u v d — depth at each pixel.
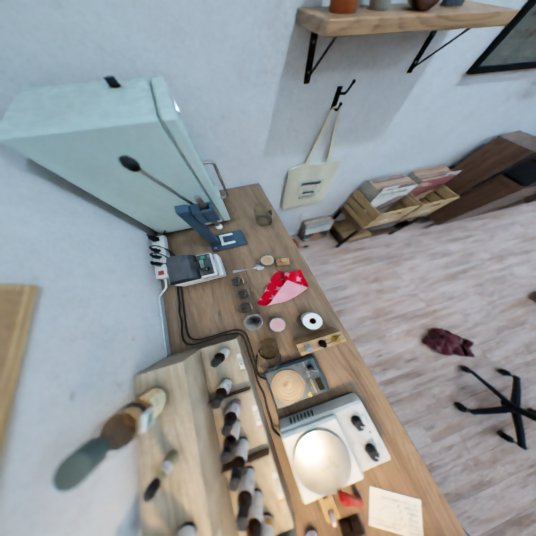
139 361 0.379
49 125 0.266
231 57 0.382
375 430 0.364
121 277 0.429
